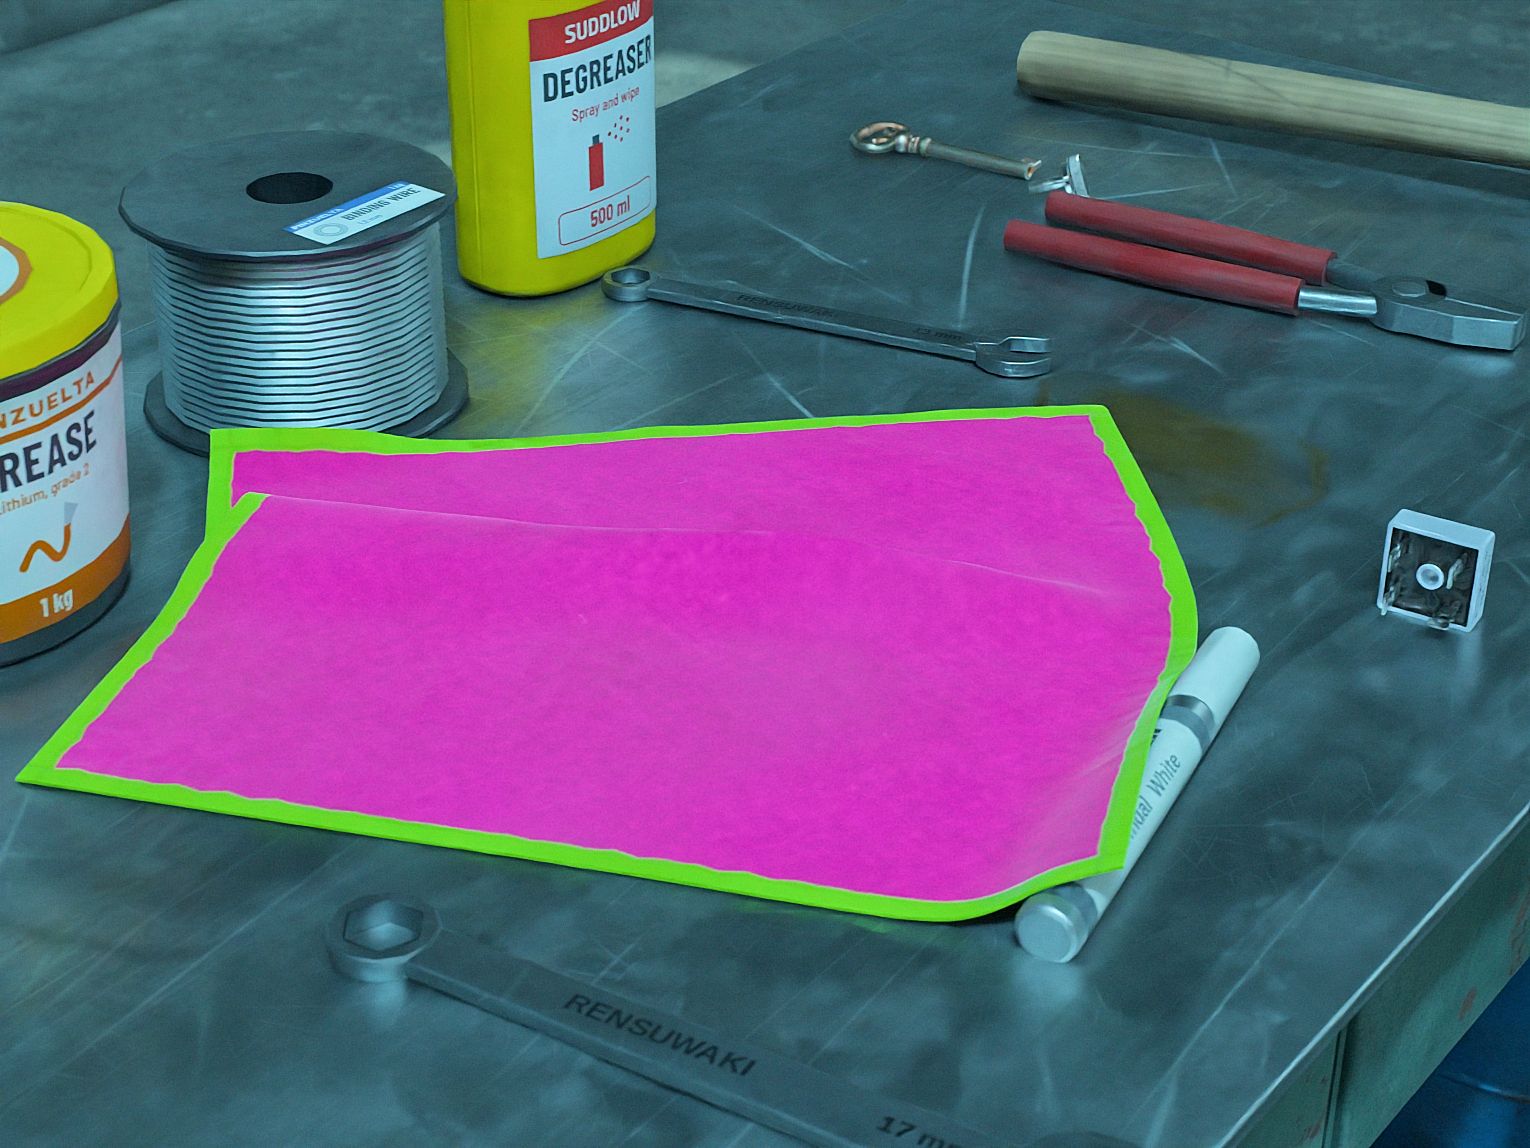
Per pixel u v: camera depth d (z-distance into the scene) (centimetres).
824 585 76.6
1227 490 84.1
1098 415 88.4
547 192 94.9
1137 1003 61.9
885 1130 57.1
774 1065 59.0
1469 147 104.9
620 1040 59.7
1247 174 108.3
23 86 361.0
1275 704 73.2
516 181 94.4
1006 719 72.1
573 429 87.8
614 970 62.9
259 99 356.8
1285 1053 60.4
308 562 78.2
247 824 68.1
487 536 79.2
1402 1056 80.0
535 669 74.3
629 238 99.0
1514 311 93.3
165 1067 59.8
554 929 64.3
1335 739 71.7
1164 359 92.7
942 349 92.5
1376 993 75.9
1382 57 373.3
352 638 75.7
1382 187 107.0
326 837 67.6
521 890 65.7
